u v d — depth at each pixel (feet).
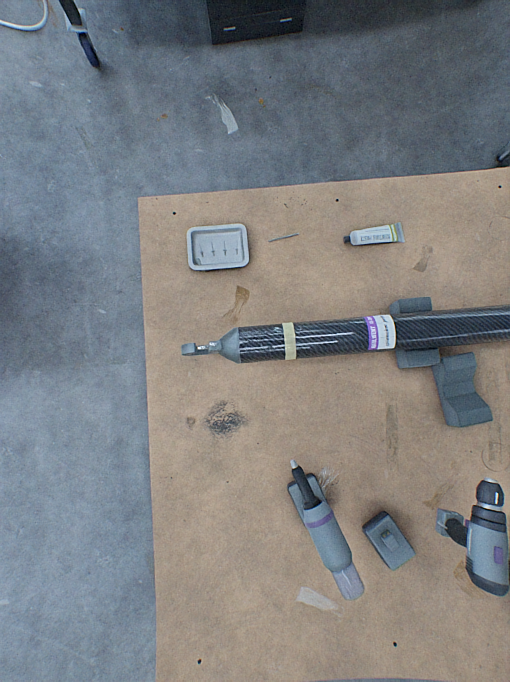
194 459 3.329
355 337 3.056
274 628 3.146
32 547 6.059
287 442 3.351
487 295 3.542
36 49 7.261
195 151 7.012
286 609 3.166
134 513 6.130
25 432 6.302
